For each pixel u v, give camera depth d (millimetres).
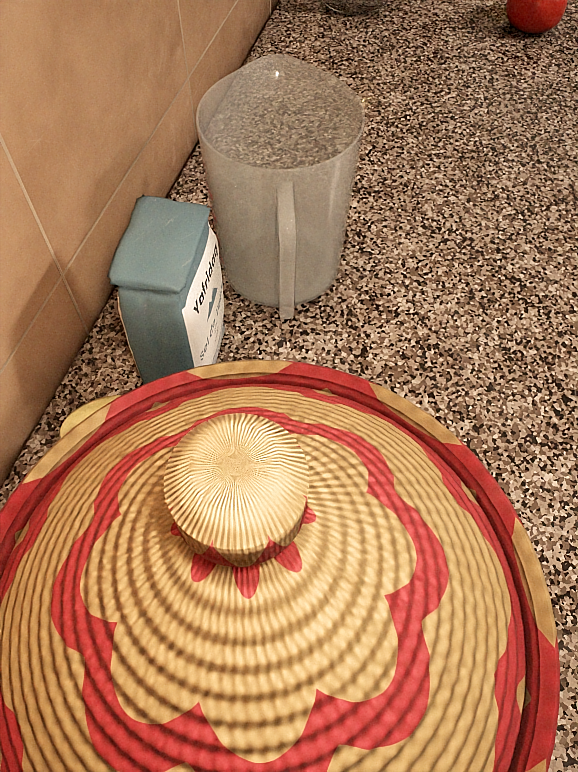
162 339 401
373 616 223
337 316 527
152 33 499
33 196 403
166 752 221
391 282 547
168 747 220
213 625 198
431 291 542
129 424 366
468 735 266
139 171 538
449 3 779
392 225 582
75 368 498
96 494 284
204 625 199
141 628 214
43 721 258
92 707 235
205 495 162
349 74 702
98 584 236
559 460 460
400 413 380
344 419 328
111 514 252
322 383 392
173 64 549
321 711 216
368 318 526
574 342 515
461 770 263
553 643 309
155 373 440
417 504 283
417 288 543
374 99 679
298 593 199
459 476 366
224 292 539
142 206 400
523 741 296
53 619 259
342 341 514
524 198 602
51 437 467
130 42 470
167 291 374
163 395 387
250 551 166
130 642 218
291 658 205
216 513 161
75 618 244
